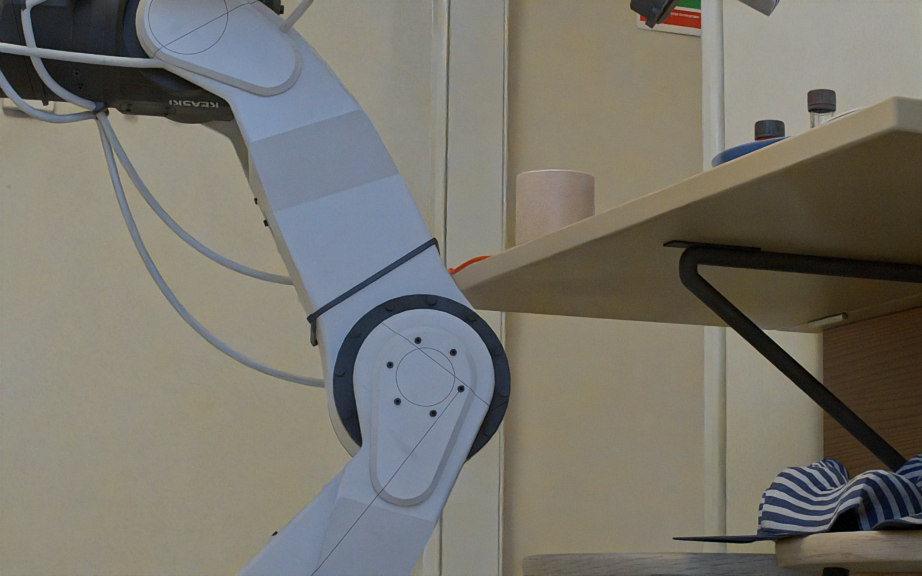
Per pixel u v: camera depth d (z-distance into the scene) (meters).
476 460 3.697
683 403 3.946
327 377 1.790
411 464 1.706
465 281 2.269
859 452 2.424
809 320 2.454
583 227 2.004
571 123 3.945
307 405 3.684
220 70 1.755
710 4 2.853
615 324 3.919
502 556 3.697
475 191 3.769
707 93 2.843
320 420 3.688
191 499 3.585
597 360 3.895
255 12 1.767
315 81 1.769
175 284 3.629
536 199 2.182
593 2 3.998
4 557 3.455
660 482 3.907
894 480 1.666
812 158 1.628
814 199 1.773
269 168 1.766
